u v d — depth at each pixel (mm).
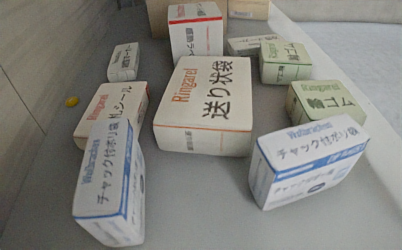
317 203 276
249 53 544
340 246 233
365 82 751
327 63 520
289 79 452
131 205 231
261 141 239
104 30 879
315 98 344
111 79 503
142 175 308
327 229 250
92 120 371
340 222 253
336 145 226
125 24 792
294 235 250
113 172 221
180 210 286
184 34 472
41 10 466
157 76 517
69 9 598
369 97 690
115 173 220
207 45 493
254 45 542
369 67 823
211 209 284
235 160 337
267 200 251
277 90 452
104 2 884
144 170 326
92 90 497
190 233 263
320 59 534
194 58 446
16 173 367
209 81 385
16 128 380
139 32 721
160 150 360
